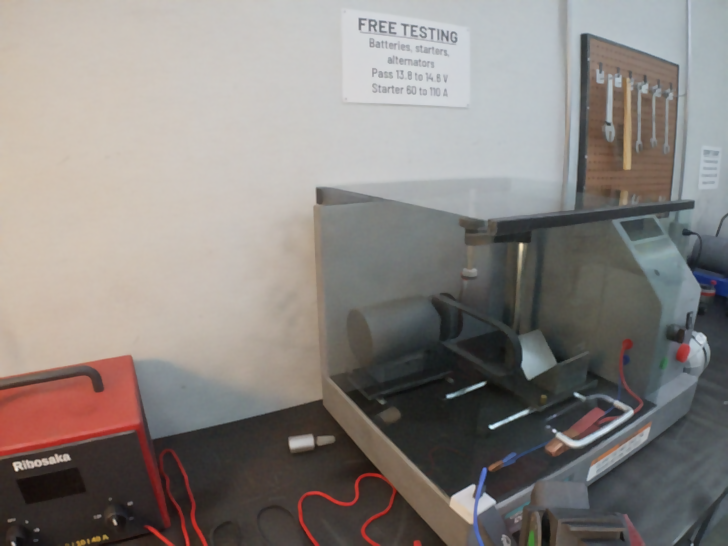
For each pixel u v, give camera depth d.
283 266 0.938
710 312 1.470
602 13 1.223
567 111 1.199
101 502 0.567
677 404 0.825
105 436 0.556
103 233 0.754
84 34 0.656
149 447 0.637
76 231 0.730
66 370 0.616
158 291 0.827
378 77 0.932
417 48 0.957
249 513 0.692
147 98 0.736
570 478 0.659
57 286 0.733
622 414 0.648
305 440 0.848
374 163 0.980
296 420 0.964
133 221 0.776
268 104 0.843
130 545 0.601
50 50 0.636
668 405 0.798
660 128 1.459
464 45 1.012
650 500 0.666
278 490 0.750
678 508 0.636
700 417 0.876
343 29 0.870
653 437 0.801
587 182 1.304
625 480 0.723
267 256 0.916
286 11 0.811
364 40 0.896
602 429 0.615
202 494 0.729
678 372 0.877
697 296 0.835
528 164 1.199
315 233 0.888
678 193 1.639
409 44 0.946
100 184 0.733
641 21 1.327
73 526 0.551
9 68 0.611
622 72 1.287
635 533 0.601
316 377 1.038
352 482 0.773
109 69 0.692
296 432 0.921
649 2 1.332
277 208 0.903
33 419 0.560
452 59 1.006
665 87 1.429
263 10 0.790
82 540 0.561
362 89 0.922
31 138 0.657
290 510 0.697
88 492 0.554
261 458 0.835
